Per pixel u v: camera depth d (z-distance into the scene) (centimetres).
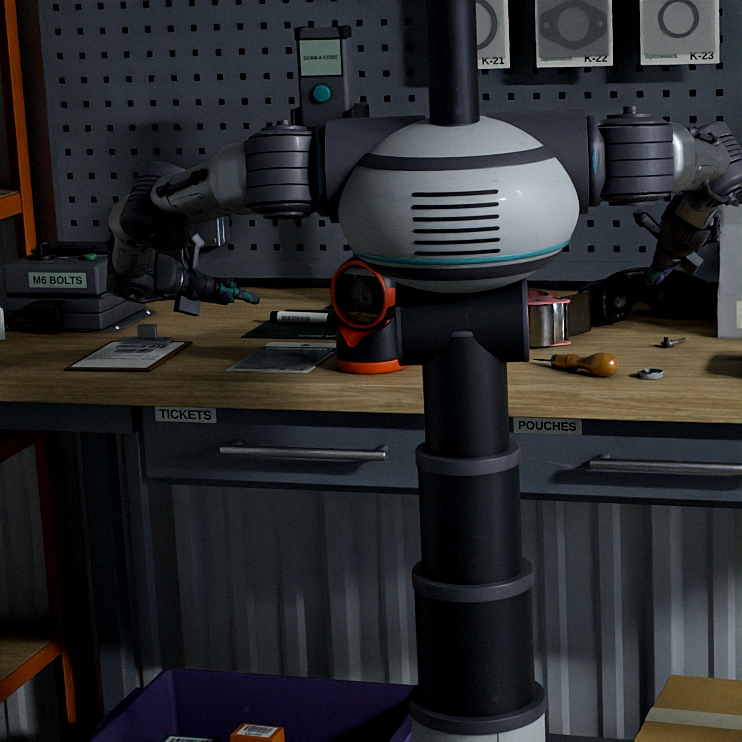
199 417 257.0
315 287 311.6
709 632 307.8
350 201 204.7
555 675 316.5
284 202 209.9
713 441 237.9
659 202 289.1
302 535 324.6
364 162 205.0
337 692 296.7
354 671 326.1
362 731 296.7
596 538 309.4
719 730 265.3
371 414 250.0
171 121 308.5
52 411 263.9
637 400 235.8
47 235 325.4
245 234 309.2
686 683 281.6
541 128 206.3
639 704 314.2
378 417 249.8
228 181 212.2
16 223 323.2
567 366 247.1
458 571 214.2
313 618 327.5
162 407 258.3
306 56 272.8
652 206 289.6
